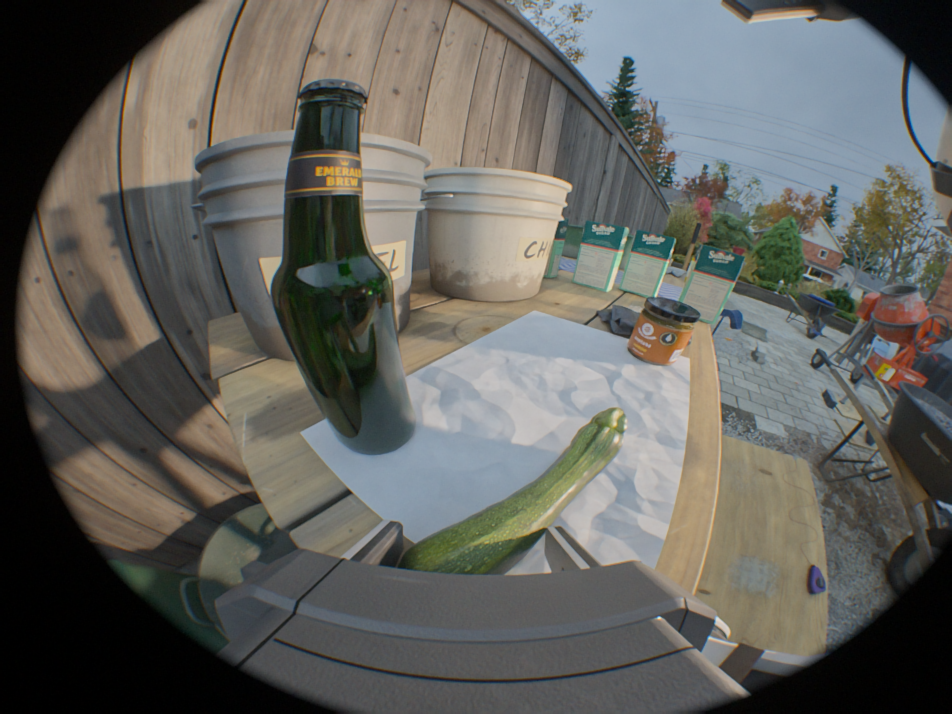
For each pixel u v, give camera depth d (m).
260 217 0.125
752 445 0.970
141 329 0.173
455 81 0.414
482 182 0.311
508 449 0.167
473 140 0.573
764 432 1.063
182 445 0.241
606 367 0.281
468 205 0.331
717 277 0.425
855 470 0.654
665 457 0.164
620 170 1.568
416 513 0.111
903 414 0.397
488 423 0.188
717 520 0.613
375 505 0.109
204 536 0.229
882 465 0.601
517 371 0.258
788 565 0.341
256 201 0.120
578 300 0.494
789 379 1.627
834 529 0.398
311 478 0.113
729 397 1.376
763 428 1.091
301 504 0.095
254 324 0.185
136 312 0.162
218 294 0.284
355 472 0.127
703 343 0.374
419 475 0.136
